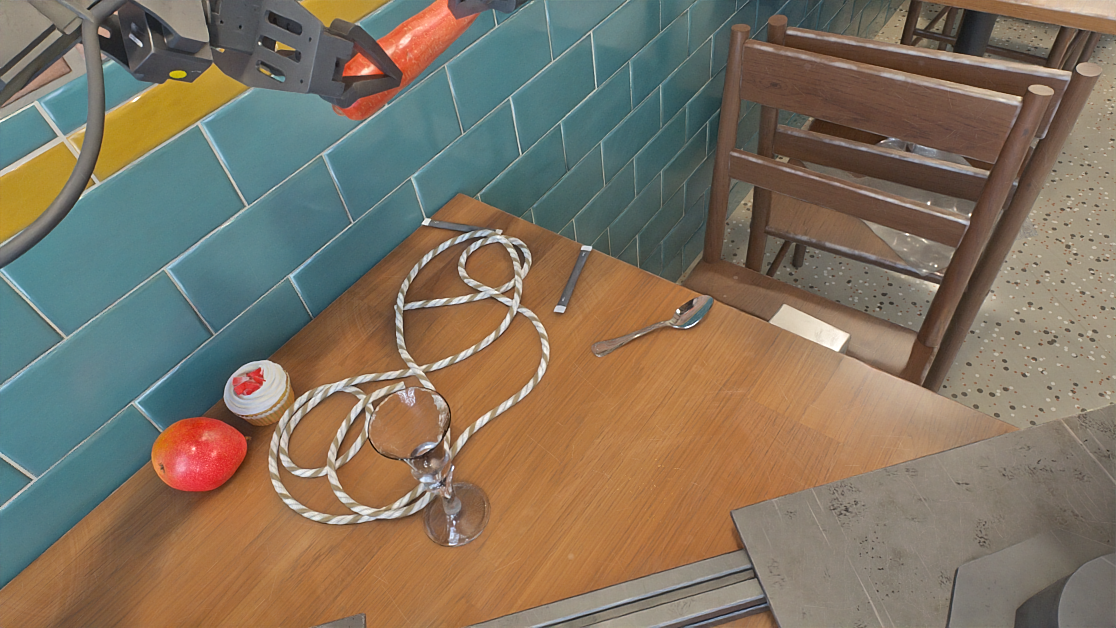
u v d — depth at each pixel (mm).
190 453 653
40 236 280
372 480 687
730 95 1008
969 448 587
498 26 915
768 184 1065
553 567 610
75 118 560
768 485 636
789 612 520
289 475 702
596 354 754
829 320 1112
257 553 651
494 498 659
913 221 961
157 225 649
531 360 761
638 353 751
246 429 746
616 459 671
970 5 1164
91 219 601
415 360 780
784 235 1257
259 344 799
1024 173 934
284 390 738
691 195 1670
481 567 617
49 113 546
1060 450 577
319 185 780
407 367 775
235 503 688
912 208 949
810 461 647
